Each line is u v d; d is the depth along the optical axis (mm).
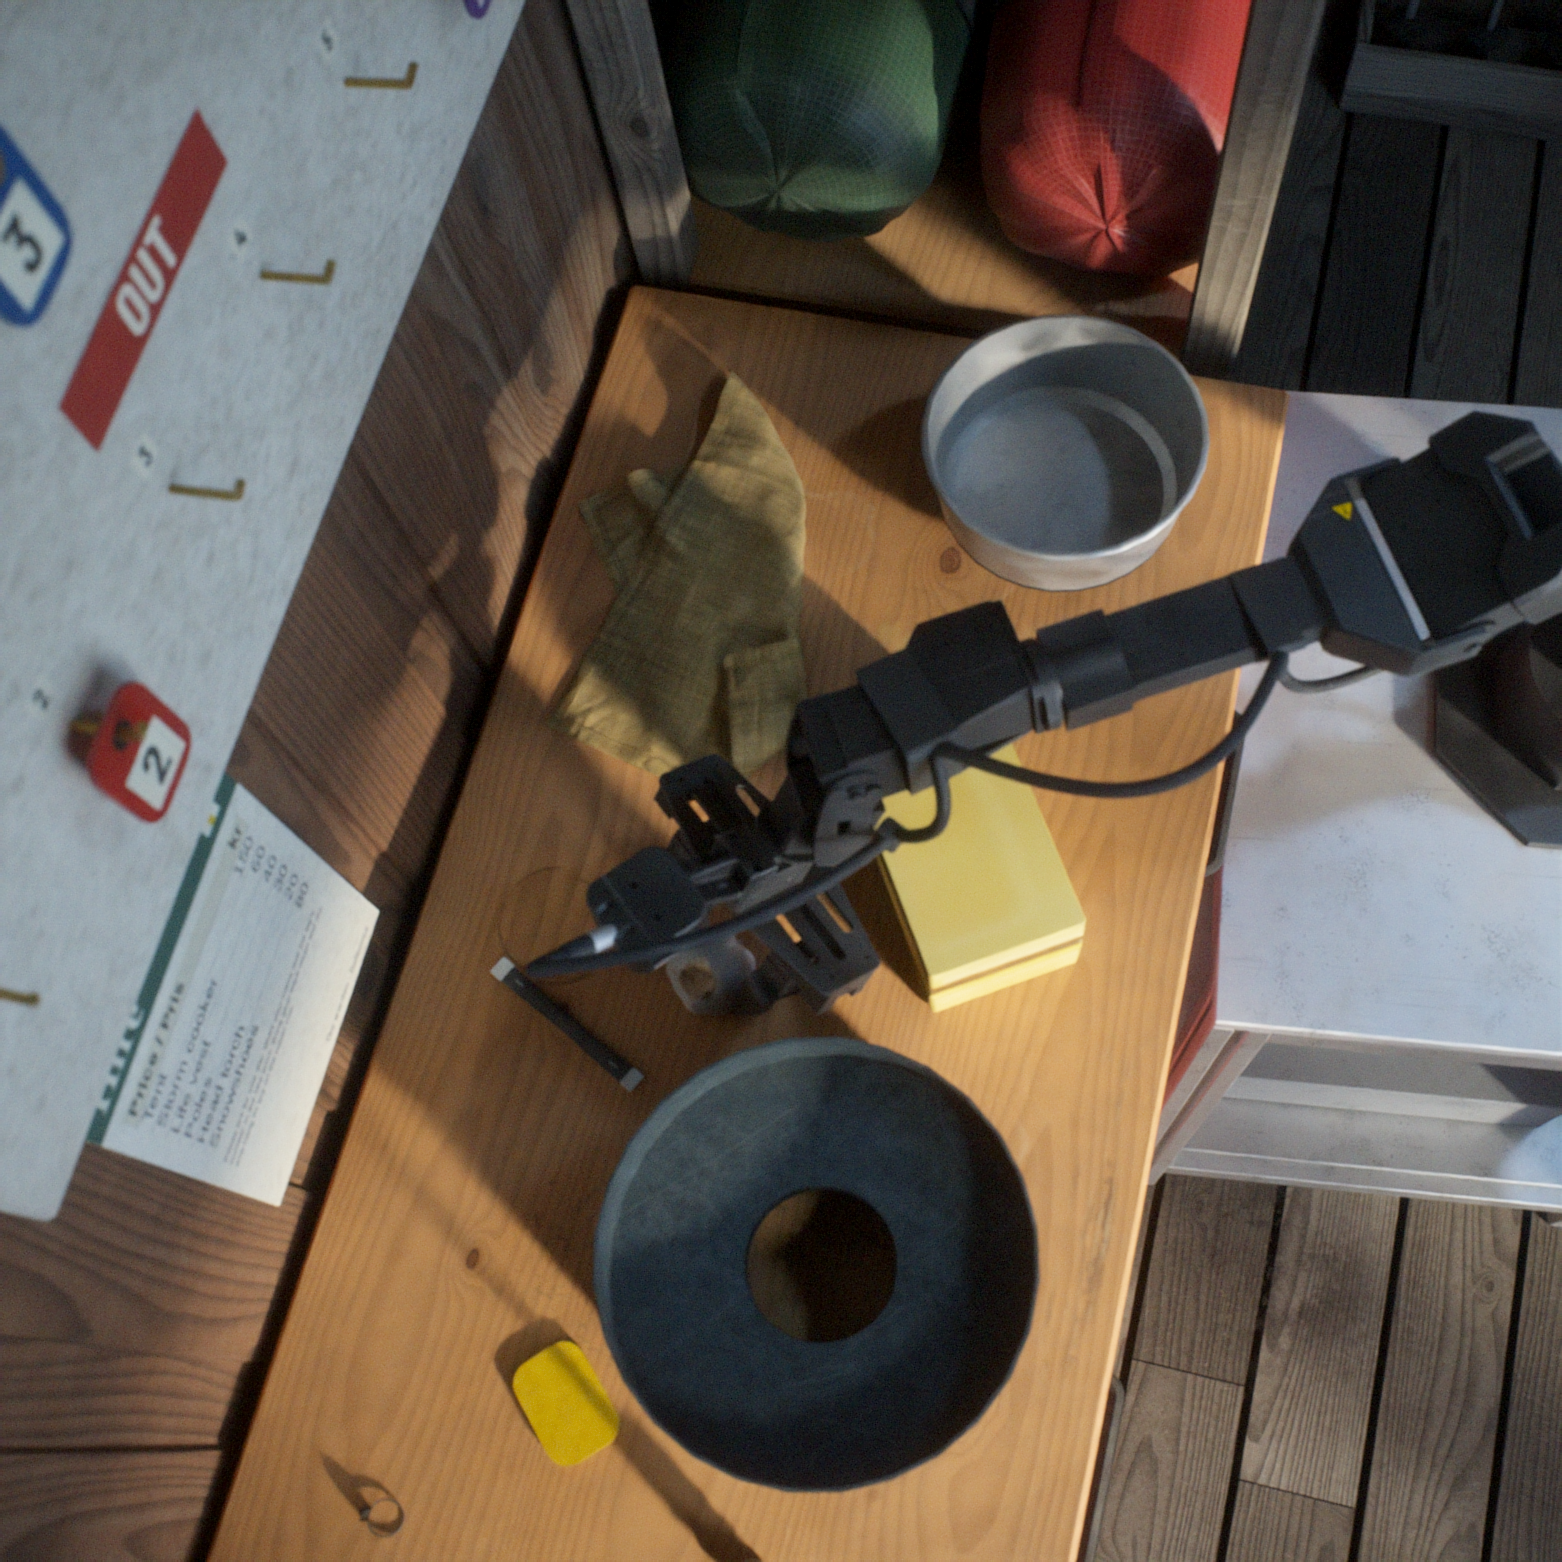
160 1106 783
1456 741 1165
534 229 1031
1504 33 2192
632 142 1081
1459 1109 1648
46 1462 762
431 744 1040
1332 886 1146
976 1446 910
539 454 1131
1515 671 1131
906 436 1128
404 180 799
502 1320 952
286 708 846
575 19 990
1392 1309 1785
